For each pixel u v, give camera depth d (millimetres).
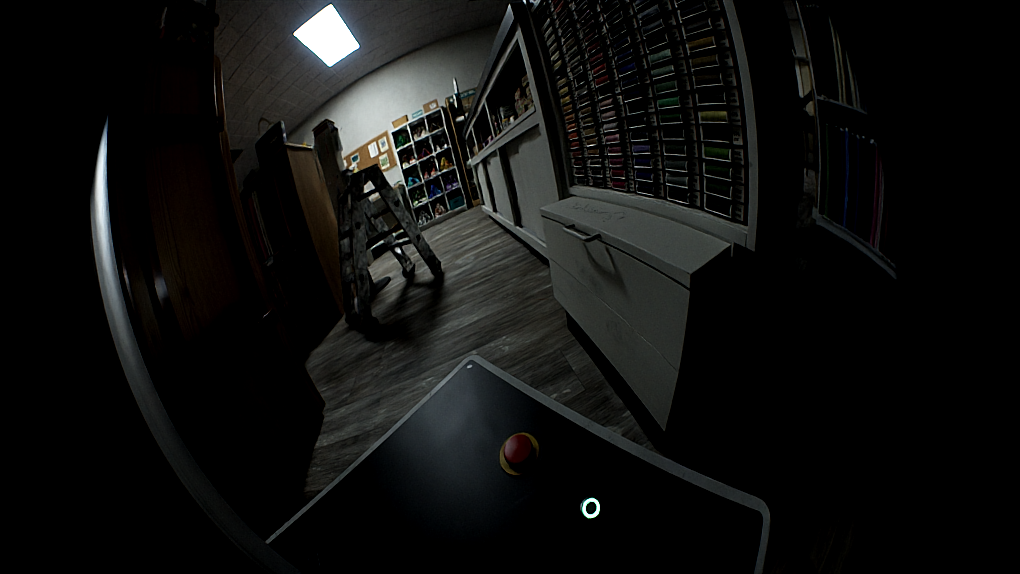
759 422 269
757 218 164
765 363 339
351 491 259
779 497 140
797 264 429
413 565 176
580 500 186
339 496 254
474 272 1543
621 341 427
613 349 468
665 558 112
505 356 814
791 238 306
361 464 294
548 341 796
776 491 153
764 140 127
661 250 275
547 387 649
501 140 1193
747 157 159
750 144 140
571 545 158
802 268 395
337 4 1337
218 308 417
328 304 1943
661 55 224
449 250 2248
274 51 1236
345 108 3280
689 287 221
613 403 526
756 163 140
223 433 328
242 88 1226
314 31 1465
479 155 1977
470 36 3286
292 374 724
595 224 430
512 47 652
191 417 235
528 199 1211
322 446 714
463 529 199
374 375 991
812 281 321
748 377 356
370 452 310
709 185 242
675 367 276
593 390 581
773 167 145
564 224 554
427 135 3557
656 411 342
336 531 211
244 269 543
